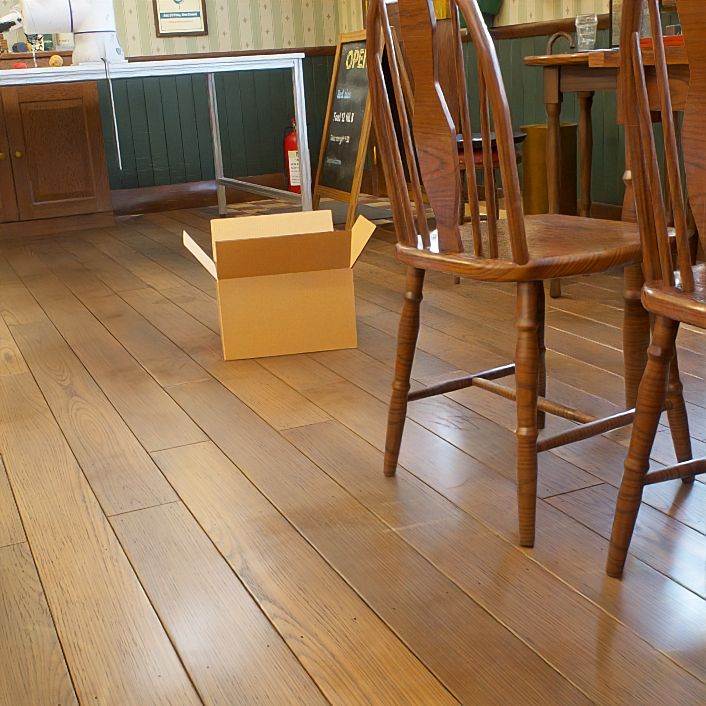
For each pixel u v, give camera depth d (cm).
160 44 578.3
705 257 361.2
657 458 190.6
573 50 413.5
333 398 237.7
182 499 186.1
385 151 171.4
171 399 244.7
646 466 142.1
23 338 314.3
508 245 165.6
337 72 468.9
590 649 130.9
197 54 585.8
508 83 460.7
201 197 605.6
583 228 177.1
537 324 155.5
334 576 154.1
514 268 152.4
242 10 592.8
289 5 603.4
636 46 123.0
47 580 158.6
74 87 526.3
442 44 505.3
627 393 212.6
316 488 187.0
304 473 194.4
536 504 174.4
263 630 140.4
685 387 229.5
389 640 136.0
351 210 433.7
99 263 438.0
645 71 193.0
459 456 197.8
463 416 220.0
